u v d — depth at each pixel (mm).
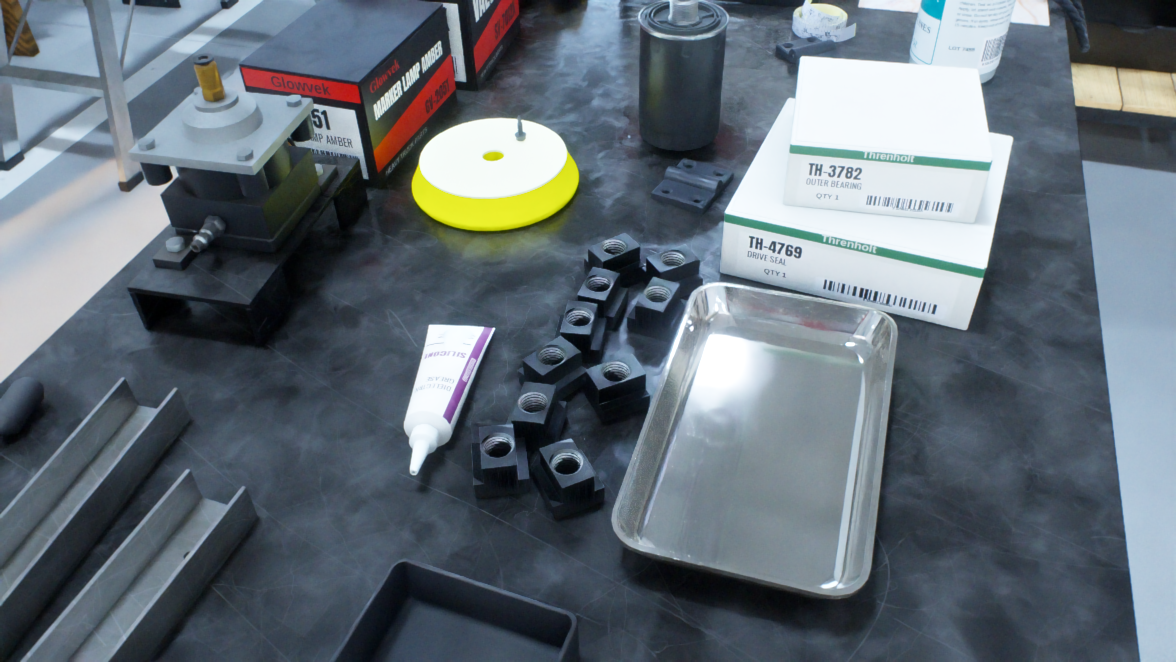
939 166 695
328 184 813
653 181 882
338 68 834
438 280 784
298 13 3509
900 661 527
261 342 726
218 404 686
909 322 731
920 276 707
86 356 727
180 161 695
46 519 611
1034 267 776
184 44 3343
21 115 3002
